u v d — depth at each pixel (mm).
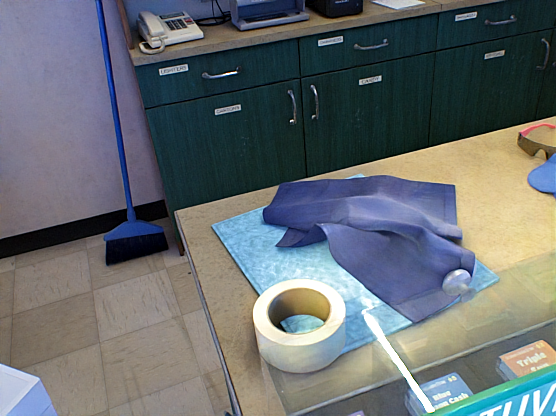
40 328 1995
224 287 762
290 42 1949
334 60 2048
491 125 2502
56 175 2274
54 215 2365
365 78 2136
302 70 2023
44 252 2394
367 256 786
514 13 2222
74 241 2448
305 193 941
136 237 2268
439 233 782
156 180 2449
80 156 2268
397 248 796
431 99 2309
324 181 973
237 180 2176
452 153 1040
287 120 2112
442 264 733
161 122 1937
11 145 2146
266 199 949
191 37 1877
